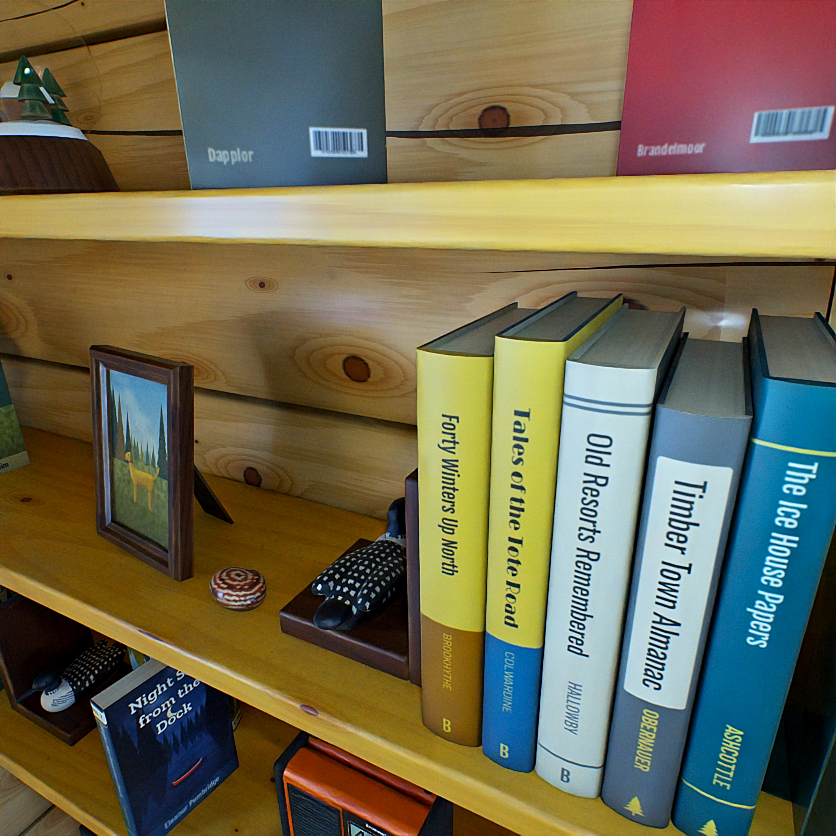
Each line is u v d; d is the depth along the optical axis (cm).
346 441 58.0
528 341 23.2
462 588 29.2
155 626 42.7
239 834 58.7
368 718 34.9
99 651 76.3
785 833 28.2
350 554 42.2
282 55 32.1
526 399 24.0
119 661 75.8
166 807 58.1
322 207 23.6
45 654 74.8
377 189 22.3
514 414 24.5
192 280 59.6
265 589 44.5
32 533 55.2
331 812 51.3
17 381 82.6
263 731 70.2
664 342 25.7
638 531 24.4
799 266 36.3
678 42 28.2
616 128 37.3
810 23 25.5
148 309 63.5
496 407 25.0
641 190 18.1
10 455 68.1
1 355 85.7
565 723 28.8
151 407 47.4
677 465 22.1
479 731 32.5
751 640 23.3
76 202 30.3
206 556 51.2
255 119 32.6
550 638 27.8
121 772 52.9
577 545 25.2
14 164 35.8
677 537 23.0
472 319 46.3
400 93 42.9
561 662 27.7
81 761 66.7
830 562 30.0
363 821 49.7
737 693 24.4
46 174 36.4
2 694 76.1
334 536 54.0
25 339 78.0
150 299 62.9
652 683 25.7
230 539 53.7
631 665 26.1
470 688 31.4
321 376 55.9
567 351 23.5
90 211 30.0
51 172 36.5
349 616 37.7
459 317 46.8
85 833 77.2
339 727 34.7
